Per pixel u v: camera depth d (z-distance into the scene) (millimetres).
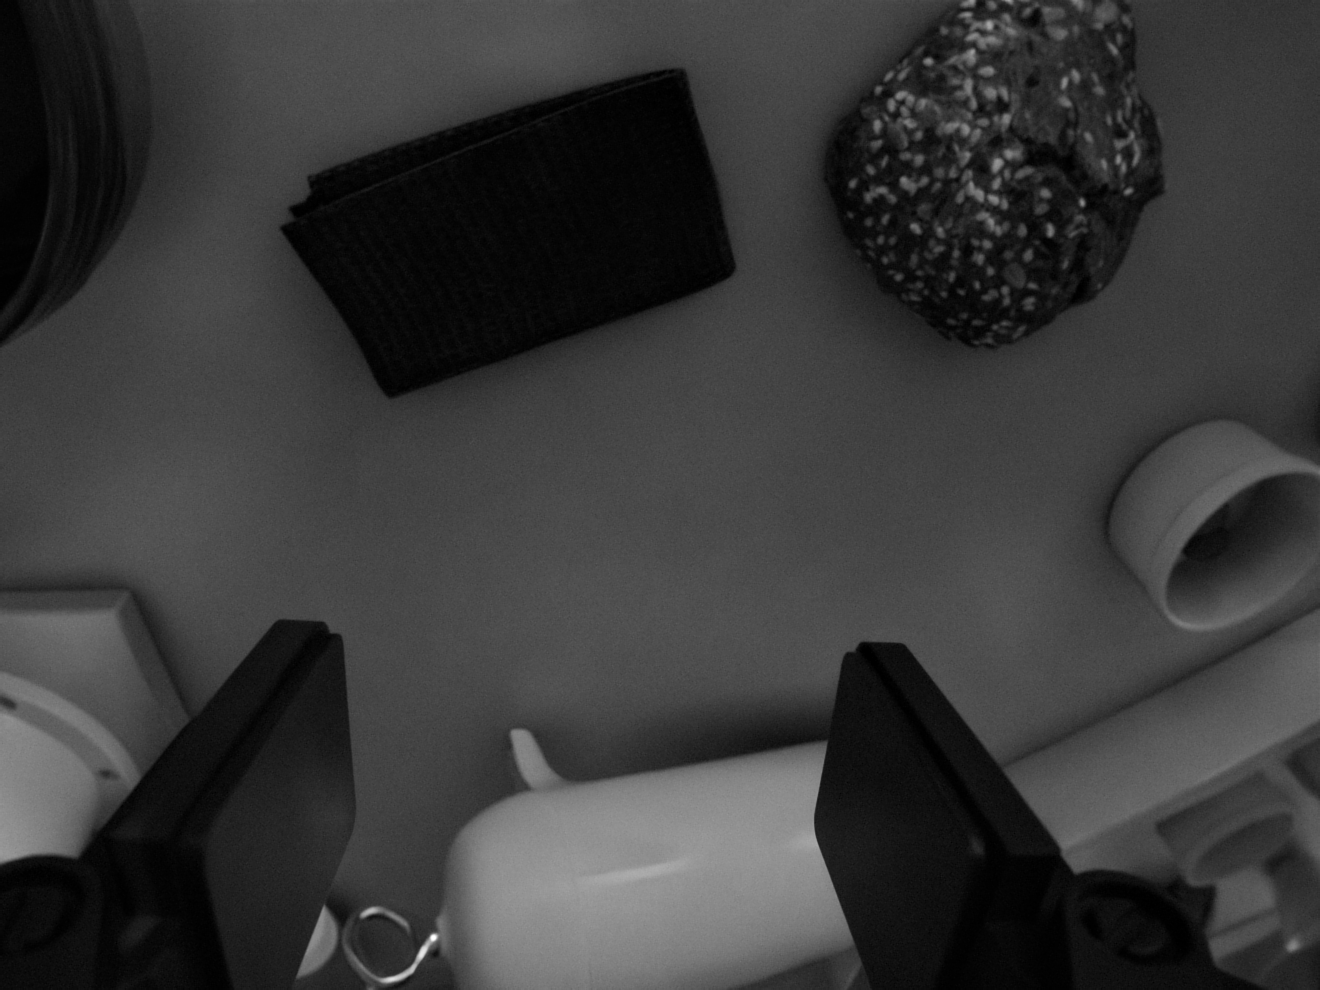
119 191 155
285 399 252
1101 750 417
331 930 400
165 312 230
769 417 284
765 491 303
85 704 297
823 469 301
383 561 296
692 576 322
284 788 72
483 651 330
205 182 211
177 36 188
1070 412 302
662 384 270
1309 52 230
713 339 263
